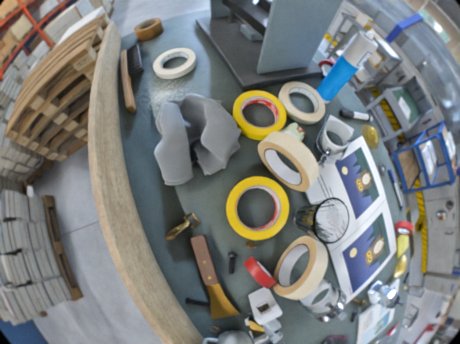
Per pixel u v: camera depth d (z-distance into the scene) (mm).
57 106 677
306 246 216
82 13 998
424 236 1013
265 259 267
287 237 278
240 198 293
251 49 352
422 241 1039
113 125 287
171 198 289
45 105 570
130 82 346
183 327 189
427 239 952
